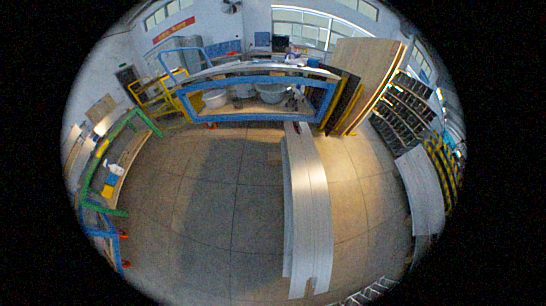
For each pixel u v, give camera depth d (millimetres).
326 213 278
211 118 762
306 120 754
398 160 520
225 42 1551
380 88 362
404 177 406
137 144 659
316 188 347
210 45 1551
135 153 599
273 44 1743
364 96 497
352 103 592
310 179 373
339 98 625
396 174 505
